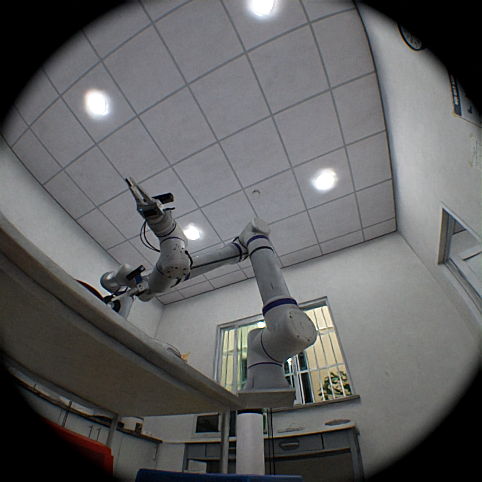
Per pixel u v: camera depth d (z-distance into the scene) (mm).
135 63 1959
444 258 2184
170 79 2061
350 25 1740
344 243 3294
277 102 2193
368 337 2339
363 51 1872
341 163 2568
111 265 3442
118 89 2097
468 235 2557
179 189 2791
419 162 1942
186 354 3221
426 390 1752
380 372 2050
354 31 1770
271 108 2229
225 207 2941
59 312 421
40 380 756
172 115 2269
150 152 2507
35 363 672
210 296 3880
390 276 2715
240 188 2777
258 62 1976
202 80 2073
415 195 2254
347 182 2711
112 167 2609
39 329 514
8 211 2240
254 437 1507
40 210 2632
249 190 2792
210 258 1160
